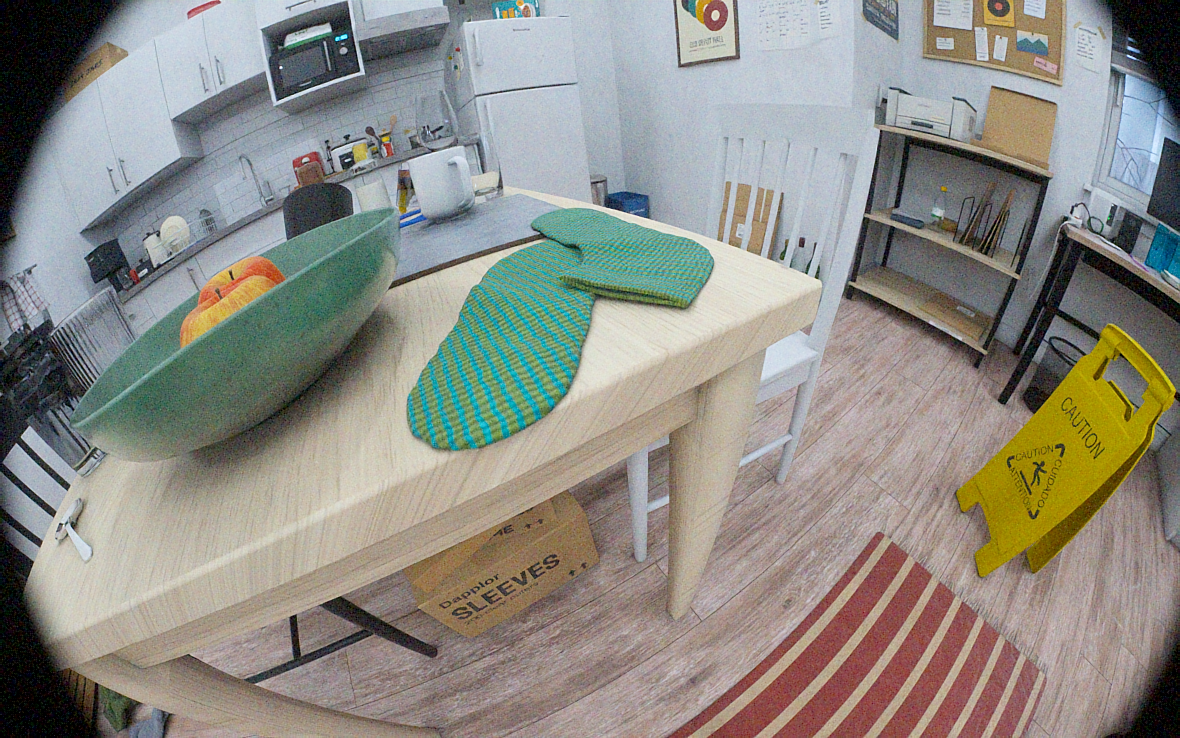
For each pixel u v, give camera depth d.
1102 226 0.544
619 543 0.842
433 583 0.422
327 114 1.409
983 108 0.881
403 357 0.185
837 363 1.282
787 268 0.228
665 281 0.211
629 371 0.156
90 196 0.533
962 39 0.758
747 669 0.575
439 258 0.304
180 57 0.564
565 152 1.782
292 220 0.270
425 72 1.577
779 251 1.791
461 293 0.244
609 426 0.165
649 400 0.171
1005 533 0.531
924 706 0.404
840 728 0.433
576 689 0.581
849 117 0.407
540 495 0.229
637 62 1.926
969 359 1.206
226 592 0.091
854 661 0.530
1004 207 0.847
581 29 1.850
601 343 0.174
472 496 0.143
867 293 1.719
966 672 0.418
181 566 0.080
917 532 0.718
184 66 0.609
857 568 0.687
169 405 0.076
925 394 1.089
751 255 0.250
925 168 1.310
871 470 0.894
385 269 0.166
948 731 0.342
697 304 0.196
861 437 0.992
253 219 1.106
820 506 0.841
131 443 0.069
